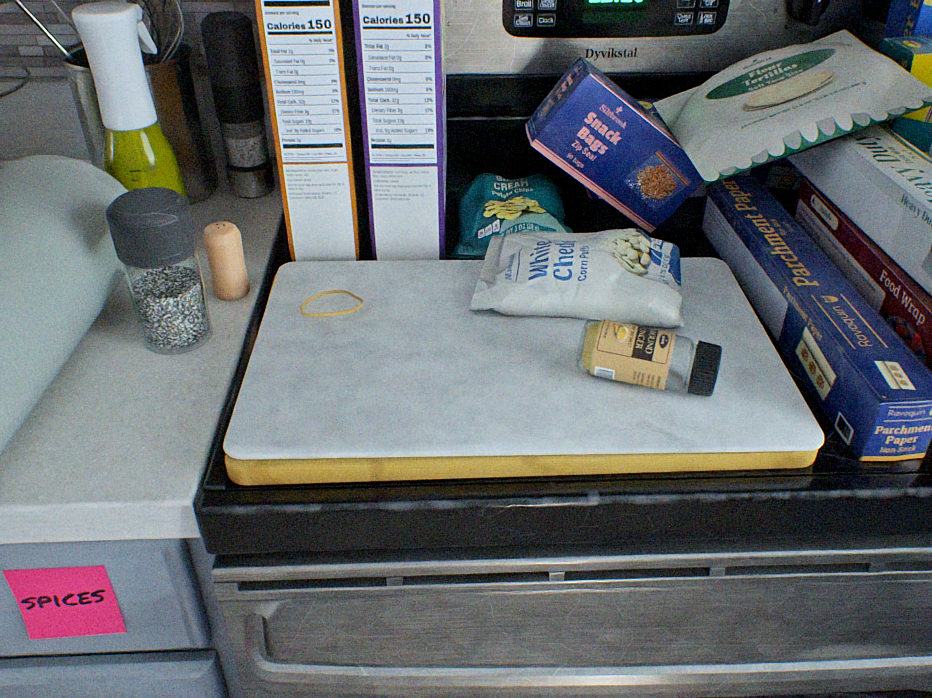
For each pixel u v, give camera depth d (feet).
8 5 3.271
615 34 3.162
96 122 2.986
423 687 1.977
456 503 1.945
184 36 3.362
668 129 2.938
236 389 2.288
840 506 1.988
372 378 2.205
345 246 2.741
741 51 3.221
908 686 2.025
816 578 2.116
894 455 2.050
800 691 2.014
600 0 3.089
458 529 1.984
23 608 2.199
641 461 2.001
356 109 2.775
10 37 3.343
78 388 2.300
